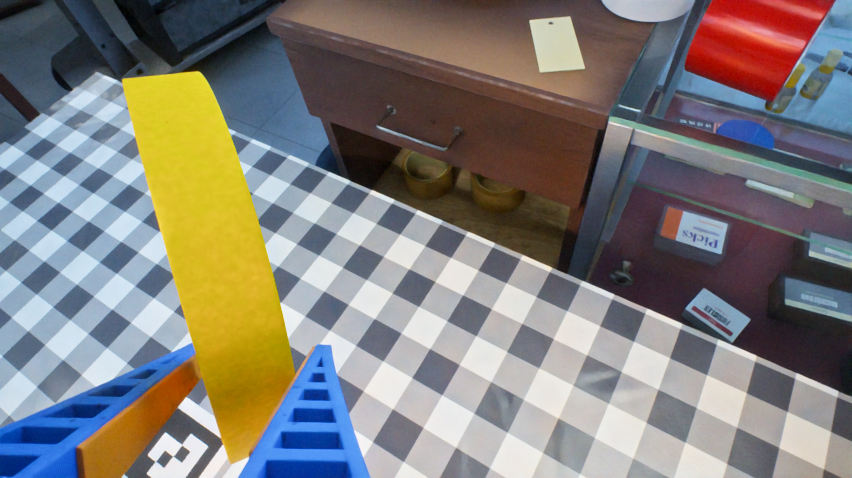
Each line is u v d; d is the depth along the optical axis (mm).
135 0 1743
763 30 398
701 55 436
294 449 83
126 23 2448
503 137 572
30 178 695
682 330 482
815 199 425
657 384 457
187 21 1917
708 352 468
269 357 113
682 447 425
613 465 423
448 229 576
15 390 517
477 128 582
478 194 886
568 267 747
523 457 434
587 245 637
